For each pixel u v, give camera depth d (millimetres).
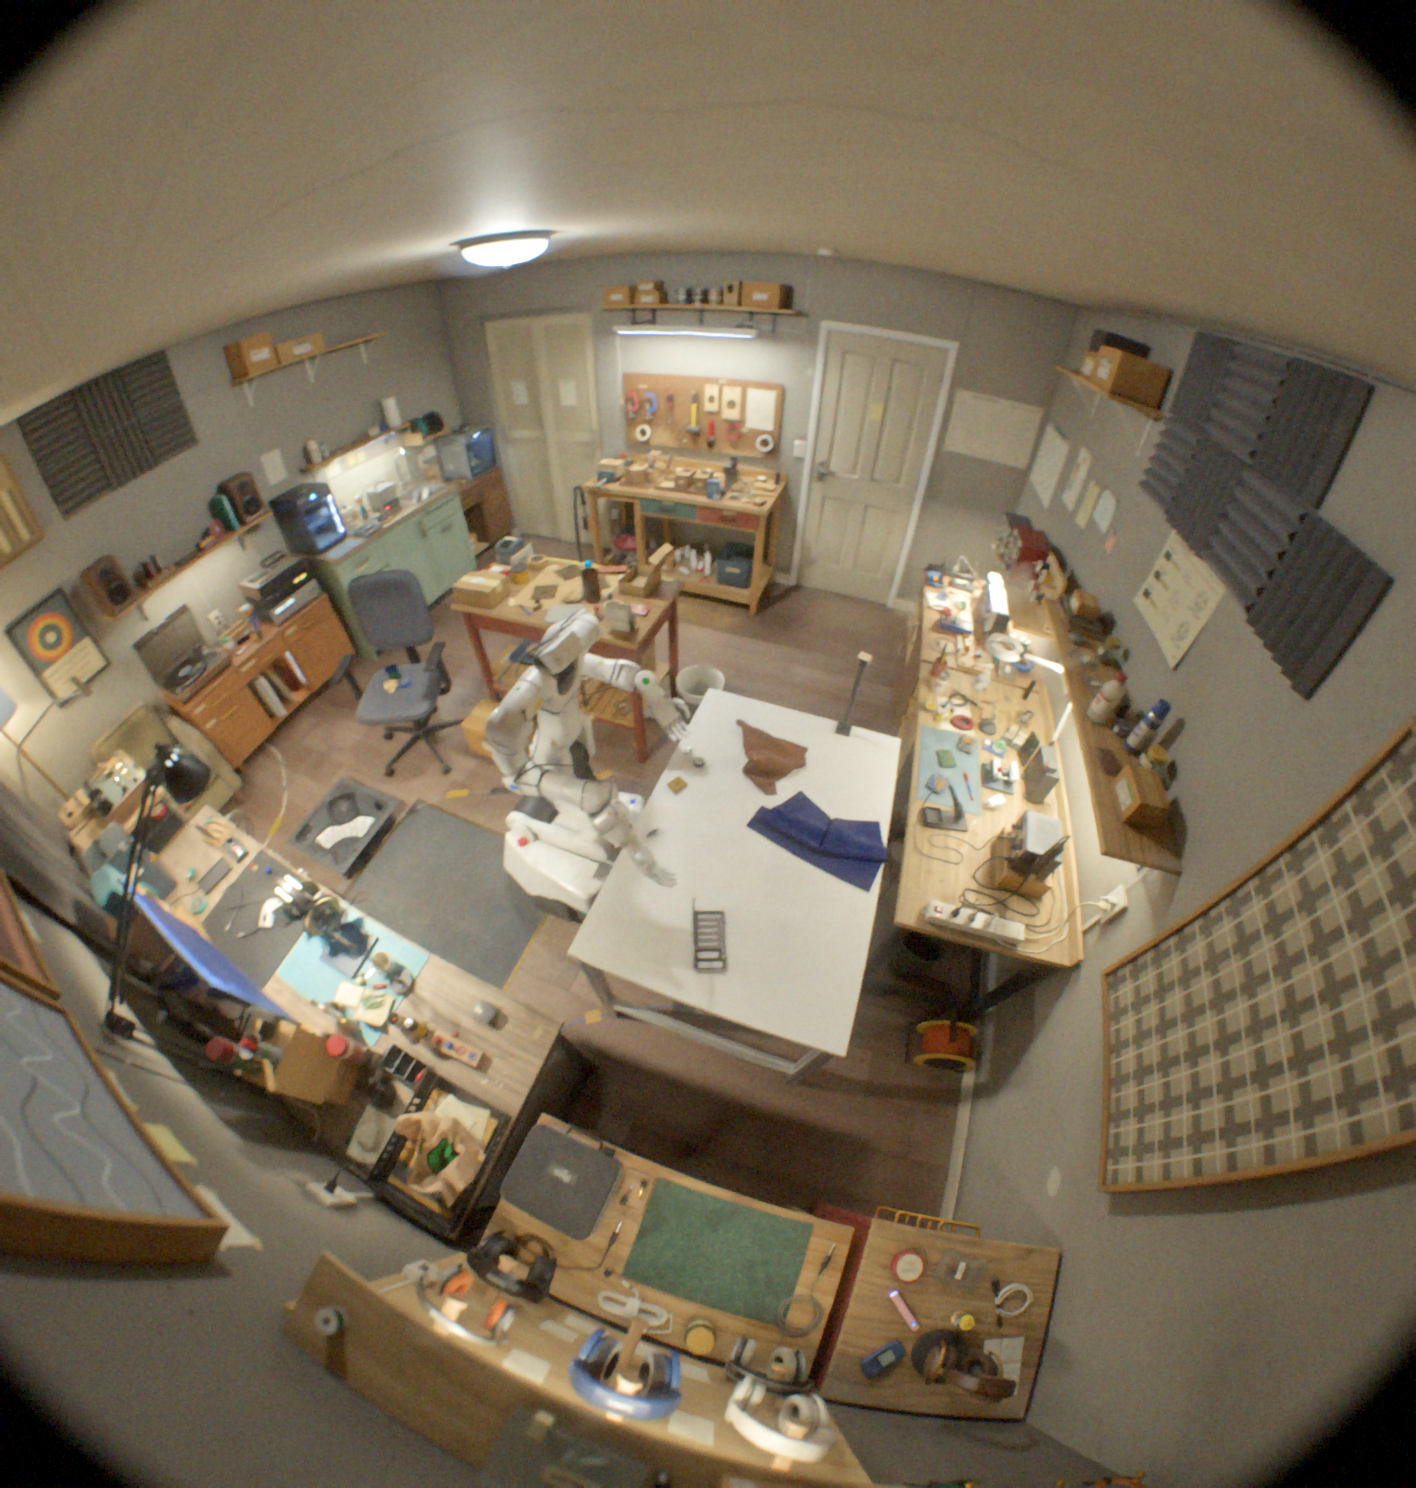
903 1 134
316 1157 931
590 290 3081
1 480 1138
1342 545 580
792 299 2771
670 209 1043
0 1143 181
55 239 175
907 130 355
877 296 2588
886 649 3694
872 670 3521
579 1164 975
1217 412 970
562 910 2159
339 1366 298
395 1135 1024
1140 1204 667
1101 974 1103
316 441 2935
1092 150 265
